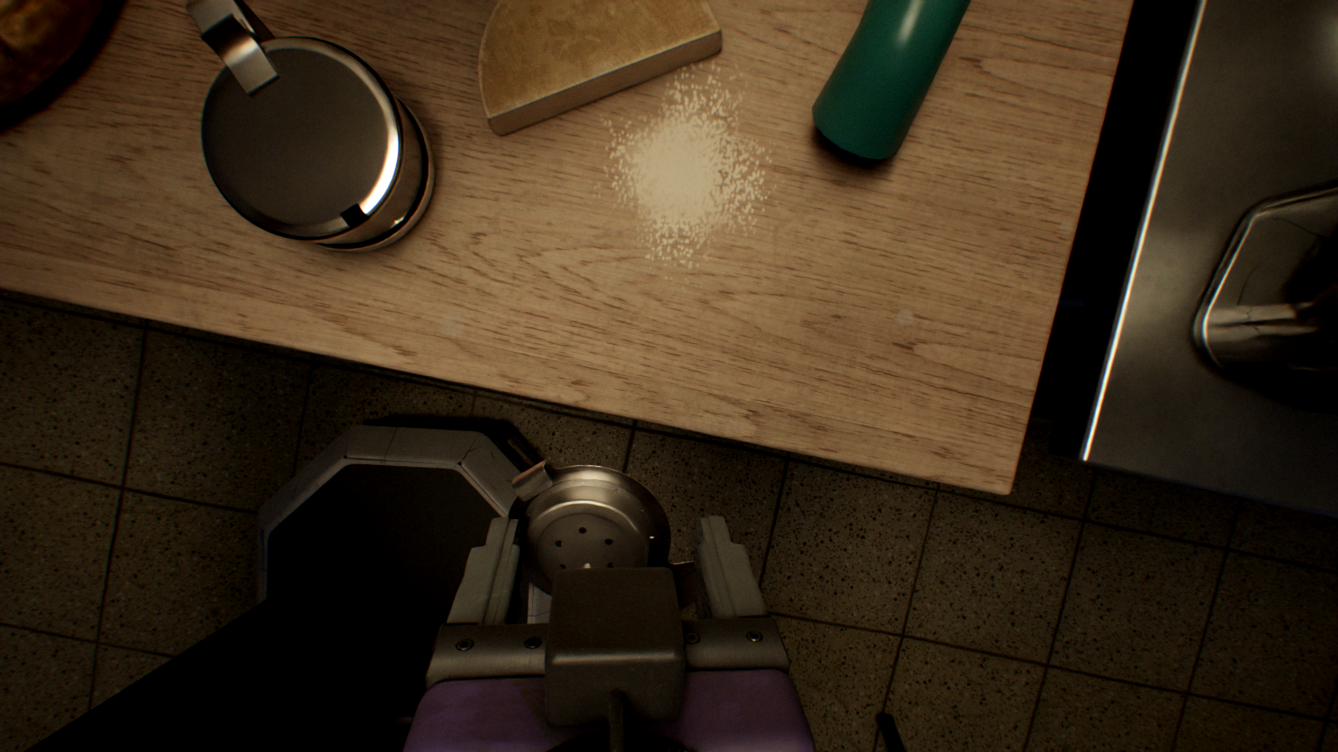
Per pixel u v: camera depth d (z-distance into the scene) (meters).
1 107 0.381
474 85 0.401
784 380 0.423
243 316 0.407
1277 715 1.407
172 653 1.307
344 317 0.410
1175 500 1.359
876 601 1.353
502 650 0.183
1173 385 0.412
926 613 1.359
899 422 0.428
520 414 1.294
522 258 0.411
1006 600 1.363
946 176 0.416
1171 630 1.382
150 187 0.399
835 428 0.427
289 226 0.349
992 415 0.430
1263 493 0.420
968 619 1.364
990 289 0.423
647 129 0.407
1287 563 1.380
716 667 0.183
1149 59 0.429
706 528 0.269
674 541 1.327
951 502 1.342
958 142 0.415
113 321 1.251
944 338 0.425
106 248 0.401
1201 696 1.397
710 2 0.402
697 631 0.195
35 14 0.351
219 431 1.275
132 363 1.259
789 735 0.161
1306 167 0.404
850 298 0.420
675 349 0.419
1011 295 0.424
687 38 0.376
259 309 0.407
